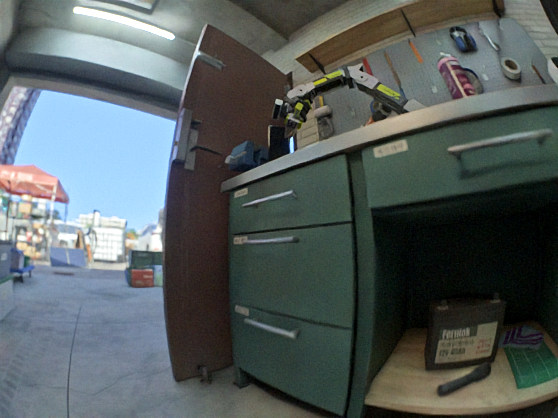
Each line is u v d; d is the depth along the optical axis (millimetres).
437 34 698
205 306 834
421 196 354
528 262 418
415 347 569
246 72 1206
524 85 383
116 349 795
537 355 161
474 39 536
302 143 1393
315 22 1412
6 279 562
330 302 467
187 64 1921
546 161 155
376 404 347
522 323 364
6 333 324
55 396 244
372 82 633
